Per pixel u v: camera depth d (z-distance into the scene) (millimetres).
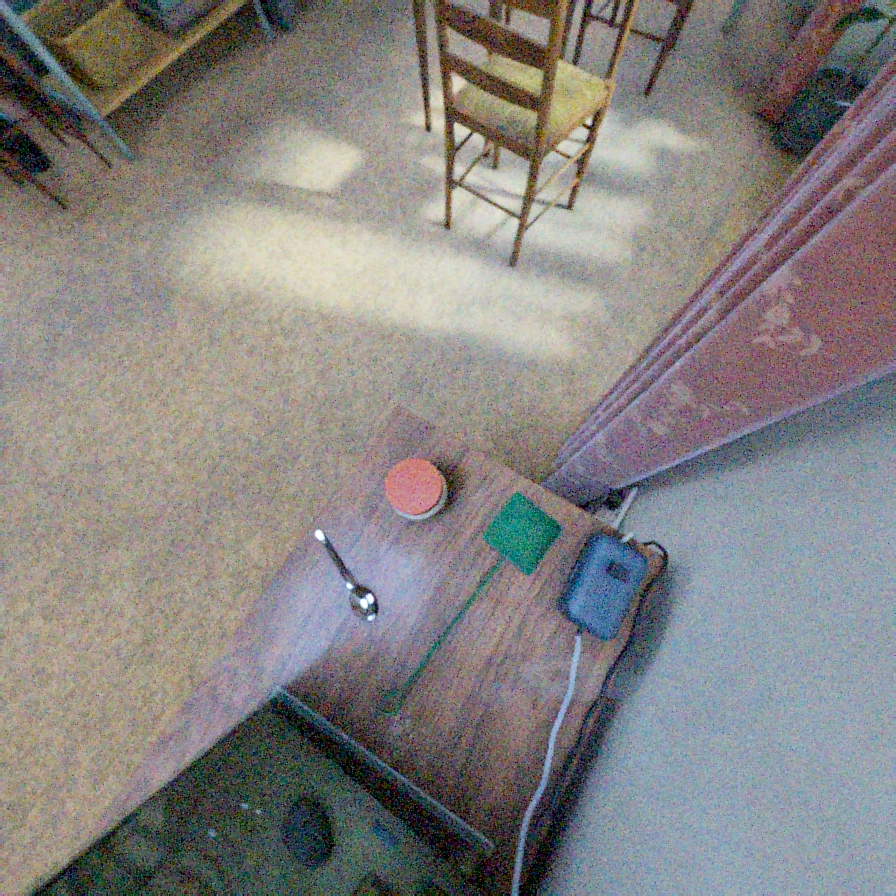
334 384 1359
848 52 1575
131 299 1457
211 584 1169
